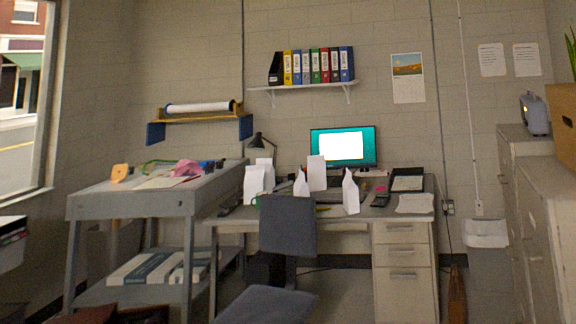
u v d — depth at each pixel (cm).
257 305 184.6
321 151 276.6
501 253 245.7
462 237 254.1
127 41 338.2
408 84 301.3
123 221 292.7
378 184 264.5
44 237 258.9
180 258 266.0
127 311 143.5
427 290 205.6
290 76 289.9
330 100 308.3
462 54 298.0
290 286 202.4
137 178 266.9
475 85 294.4
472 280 249.2
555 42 275.9
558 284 88.0
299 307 180.7
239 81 321.9
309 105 310.1
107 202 237.8
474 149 286.9
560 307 88.6
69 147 279.5
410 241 210.6
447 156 288.8
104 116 309.3
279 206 206.9
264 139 282.6
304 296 188.6
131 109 331.6
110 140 313.0
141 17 344.9
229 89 322.0
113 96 319.1
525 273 140.3
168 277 250.8
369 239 287.1
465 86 295.3
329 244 290.6
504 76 292.3
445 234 280.3
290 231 202.5
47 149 271.1
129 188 246.0
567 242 88.5
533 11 297.2
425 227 210.7
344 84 282.7
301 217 201.3
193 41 333.8
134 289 242.8
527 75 289.6
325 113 307.2
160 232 310.5
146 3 346.5
